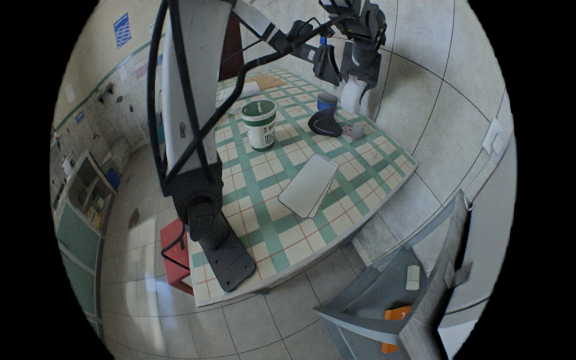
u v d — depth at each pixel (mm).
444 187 260
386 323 122
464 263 75
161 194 1207
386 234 567
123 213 1001
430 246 319
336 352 448
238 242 230
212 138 132
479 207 97
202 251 225
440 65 173
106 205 944
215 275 191
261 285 193
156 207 1101
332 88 674
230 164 369
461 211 154
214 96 114
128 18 566
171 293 640
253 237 247
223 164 370
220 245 225
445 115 214
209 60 92
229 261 208
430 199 321
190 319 555
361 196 290
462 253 100
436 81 207
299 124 478
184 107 99
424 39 182
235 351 469
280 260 220
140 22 767
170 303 589
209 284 188
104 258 571
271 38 359
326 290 718
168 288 657
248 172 348
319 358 439
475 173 139
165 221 1013
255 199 299
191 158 123
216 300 172
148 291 588
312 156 374
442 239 266
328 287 729
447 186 248
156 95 1620
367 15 142
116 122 1319
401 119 380
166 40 62
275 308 667
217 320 589
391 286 344
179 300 623
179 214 136
